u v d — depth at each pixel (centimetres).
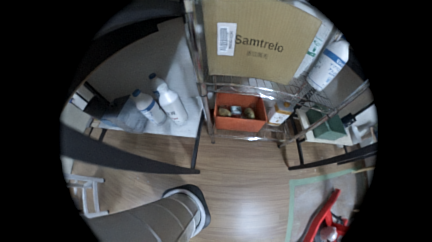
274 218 42.8
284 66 16.9
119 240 5.3
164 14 8.3
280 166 58.3
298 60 14.1
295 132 53.7
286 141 53.6
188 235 22.7
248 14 8.5
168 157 63.3
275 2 5.1
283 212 43.8
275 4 5.4
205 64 39.8
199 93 24.7
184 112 42.4
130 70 37.2
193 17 8.0
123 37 9.5
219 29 12.0
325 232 22.5
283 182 53.2
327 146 61.7
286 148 63.9
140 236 9.3
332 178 47.4
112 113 26.9
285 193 49.6
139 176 56.1
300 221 38.1
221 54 17.4
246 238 38.3
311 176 52.1
